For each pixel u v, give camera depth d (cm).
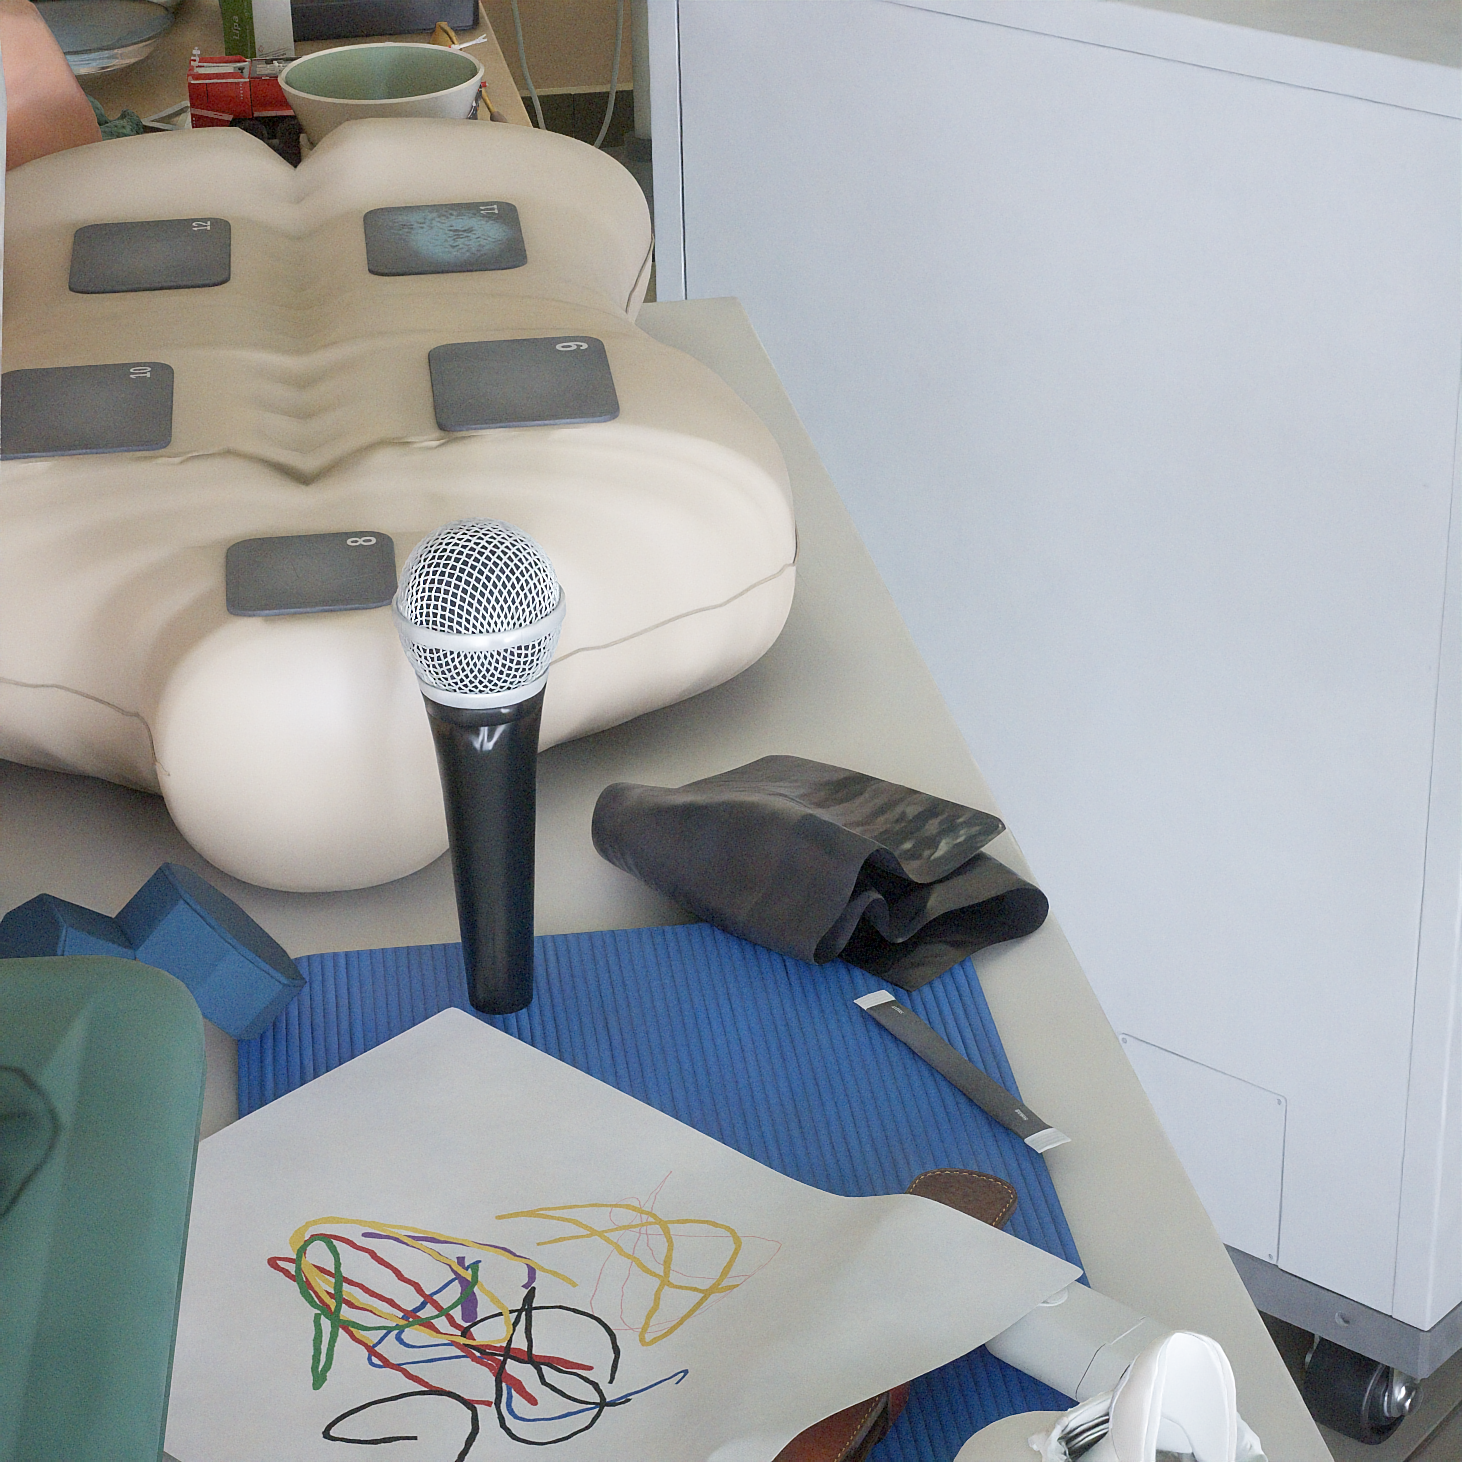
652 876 130.0
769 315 235.2
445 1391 105.4
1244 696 220.8
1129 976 235.2
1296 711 218.6
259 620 127.9
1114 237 214.9
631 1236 112.2
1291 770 220.5
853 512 236.6
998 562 229.9
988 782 237.3
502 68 231.6
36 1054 82.0
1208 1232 112.5
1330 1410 238.5
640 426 140.3
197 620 129.7
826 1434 99.7
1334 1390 237.9
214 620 128.9
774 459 143.4
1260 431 213.0
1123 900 233.2
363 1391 105.5
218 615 129.0
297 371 148.6
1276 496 213.9
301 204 171.2
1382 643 212.7
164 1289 75.2
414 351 147.5
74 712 135.6
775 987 125.3
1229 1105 233.6
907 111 221.8
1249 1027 230.0
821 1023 123.2
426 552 116.8
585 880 133.1
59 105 186.6
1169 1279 110.3
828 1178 114.9
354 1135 117.5
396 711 128.3
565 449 138.7
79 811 138.8
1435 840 215.2
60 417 141.0
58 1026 83.3
